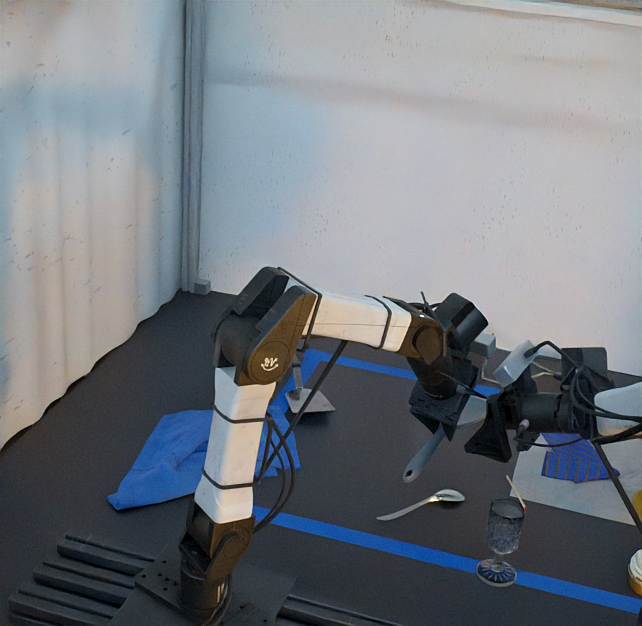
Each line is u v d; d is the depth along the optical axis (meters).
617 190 2.061
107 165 1.964
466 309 1.454
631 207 2.063
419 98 2.110
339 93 2.151
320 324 1.296
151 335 2.201
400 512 1.698
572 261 2.145
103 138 1.929
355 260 2.283
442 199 2.171
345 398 2.022
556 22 1.968
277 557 1.580
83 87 1.814
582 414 1.382
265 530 1.636
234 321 1.273
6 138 1.624
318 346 2.210
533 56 2.006
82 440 1.827
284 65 2.166
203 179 2.322
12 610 1.415
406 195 2.201
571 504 1.757
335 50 2.120
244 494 1.335
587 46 1.971
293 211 2.292
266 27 2.144
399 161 2.175
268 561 1.570
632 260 2.103
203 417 1.883
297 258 2.333
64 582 1.444
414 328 1.386
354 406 1.997
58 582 1.447
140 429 1.872
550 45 1.987
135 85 2.002
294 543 1.613
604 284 2.143
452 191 2.158
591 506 1.756
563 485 1.806
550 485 1.803
